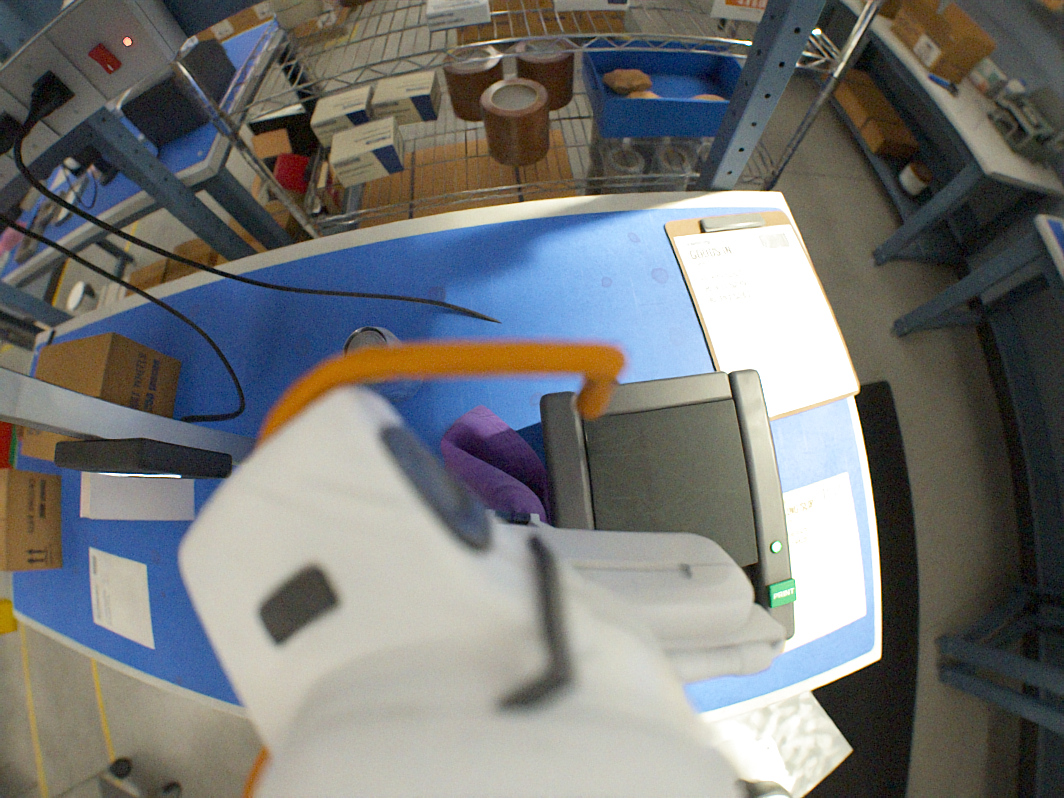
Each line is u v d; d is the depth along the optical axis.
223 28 1.821
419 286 0.546
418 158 1.180
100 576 0.432
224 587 0.061
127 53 0.171
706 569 0.141
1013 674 0.567
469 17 0.507
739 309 0.508
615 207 0.570
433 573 0.057
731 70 0.848
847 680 0.984
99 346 0.392
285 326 0.543
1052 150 0.654
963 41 0.661
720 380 0.319
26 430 0.364
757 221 0.537
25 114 0.160
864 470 0.438
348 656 0.054
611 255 0.544
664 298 0.521
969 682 0.729
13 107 0.148
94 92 0.184
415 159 1.180
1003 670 0.609
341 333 0.533
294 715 0.050
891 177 1.457
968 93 0.832
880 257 1.398
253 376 0.523
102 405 0.199
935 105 0.860
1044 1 0.443
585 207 0.572
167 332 0.559
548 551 0.074
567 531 0.179
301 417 0.069
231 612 0.059
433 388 0.503
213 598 0.061
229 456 0.281
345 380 0.079
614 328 0.513
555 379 0.498
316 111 0.870
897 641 0.998
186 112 0.639
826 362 0.479
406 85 0.868
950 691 0.873
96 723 0.958
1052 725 0.384
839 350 0.483
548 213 0.572
